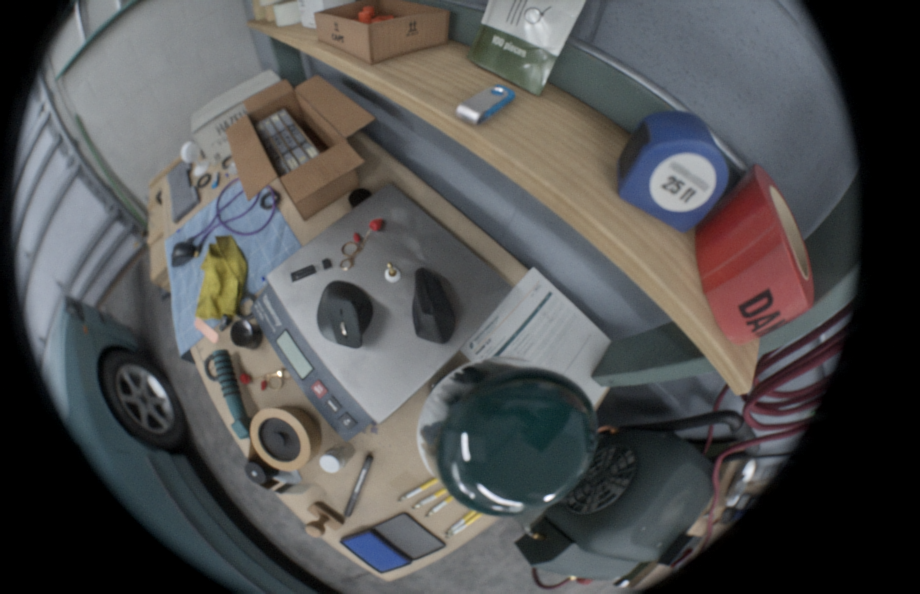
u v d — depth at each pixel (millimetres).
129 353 575
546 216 419
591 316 466
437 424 127
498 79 229
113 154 763
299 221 519
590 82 202
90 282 715
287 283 386
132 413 354
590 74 196
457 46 276
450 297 395
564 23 166
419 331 351
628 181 139
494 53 218
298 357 338
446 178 583
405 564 149
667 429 231
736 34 74
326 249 426
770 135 90
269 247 478
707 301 110
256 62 1373
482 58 228
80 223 585
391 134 648
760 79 75
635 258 130
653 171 123
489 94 188
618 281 363
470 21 250
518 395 118
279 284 383
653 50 159
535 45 187
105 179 753
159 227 912
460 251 439
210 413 785
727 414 128
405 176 602
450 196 617
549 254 468
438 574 396
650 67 173
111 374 347
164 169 1150
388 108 583
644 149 121
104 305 858
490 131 180
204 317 373
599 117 211
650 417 453
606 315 427
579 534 141
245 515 446
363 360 333
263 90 564
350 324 317
